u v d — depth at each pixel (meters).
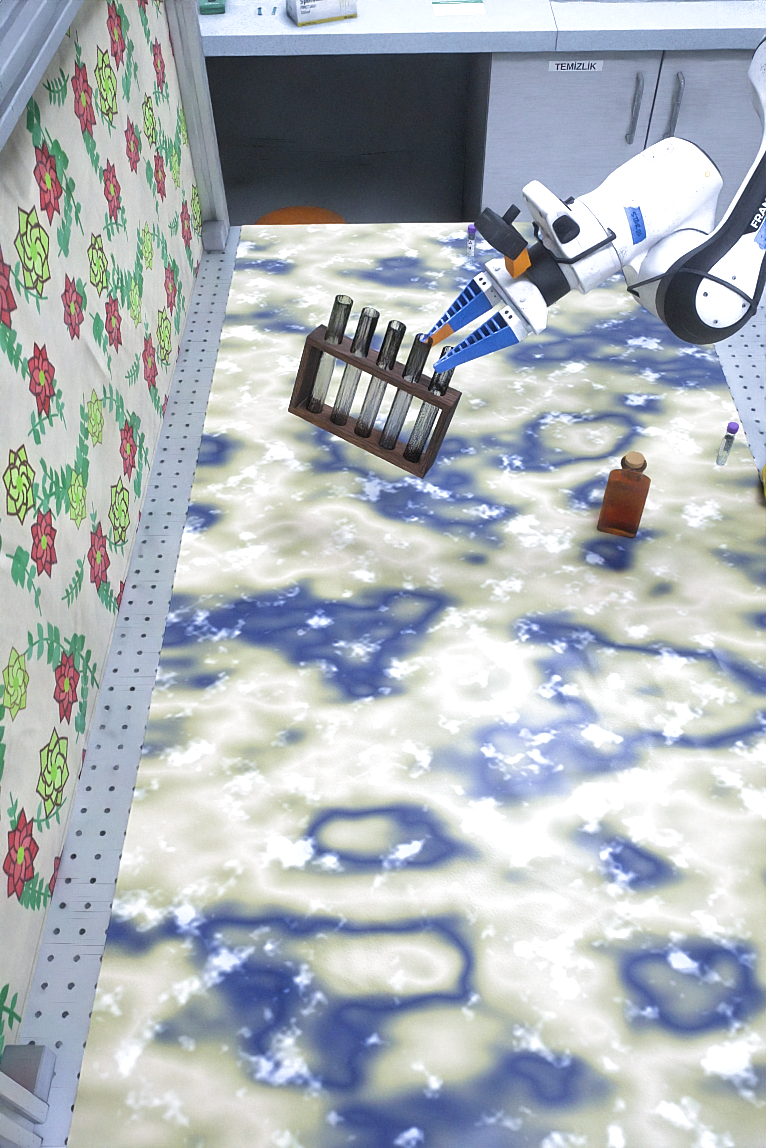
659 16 1.900
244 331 1.523
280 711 1.069
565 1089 0.821
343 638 1.132
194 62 1.472
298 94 2.610
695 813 0.982
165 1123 0.810
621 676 1.091
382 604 1.164
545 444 1.341
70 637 0.994
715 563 1.196
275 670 1.105
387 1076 0.830
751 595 1.162
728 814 0.980
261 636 1.136
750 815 0.979
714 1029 0.849
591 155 2.090
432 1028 0.854
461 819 0.982
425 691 1.083
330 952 0.899
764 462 1.312
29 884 0.881
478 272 1.618
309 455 1.336
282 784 1.011
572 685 1.084
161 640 1.136
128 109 1.216
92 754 1.040
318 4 1.881
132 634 1.143
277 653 1.120
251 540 1.235
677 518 1.246
